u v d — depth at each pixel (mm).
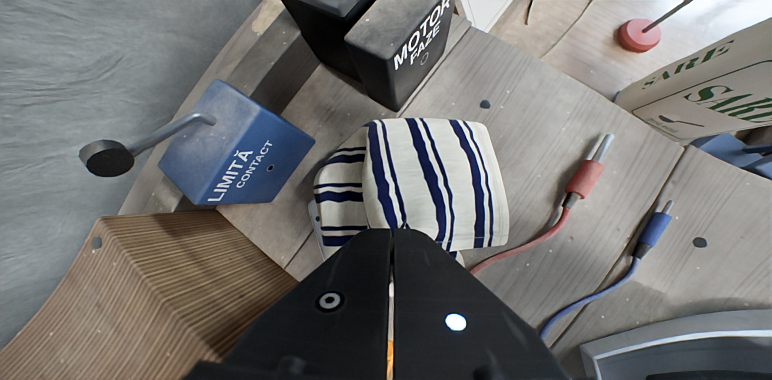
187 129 110
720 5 220
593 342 125
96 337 91
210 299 103
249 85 142
